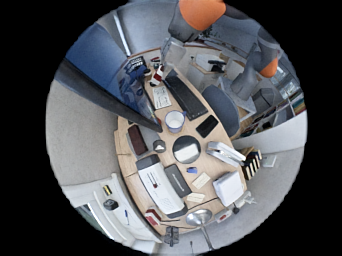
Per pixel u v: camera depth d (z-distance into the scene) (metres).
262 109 0.829
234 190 0.161
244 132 0.880
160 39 1.451
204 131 0.348
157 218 0.147
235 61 0.862
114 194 0.171
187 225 0.148
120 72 0.110
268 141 0.339
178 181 0.247
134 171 0.262
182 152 0.301
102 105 0.053
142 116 0.129
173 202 0.182
